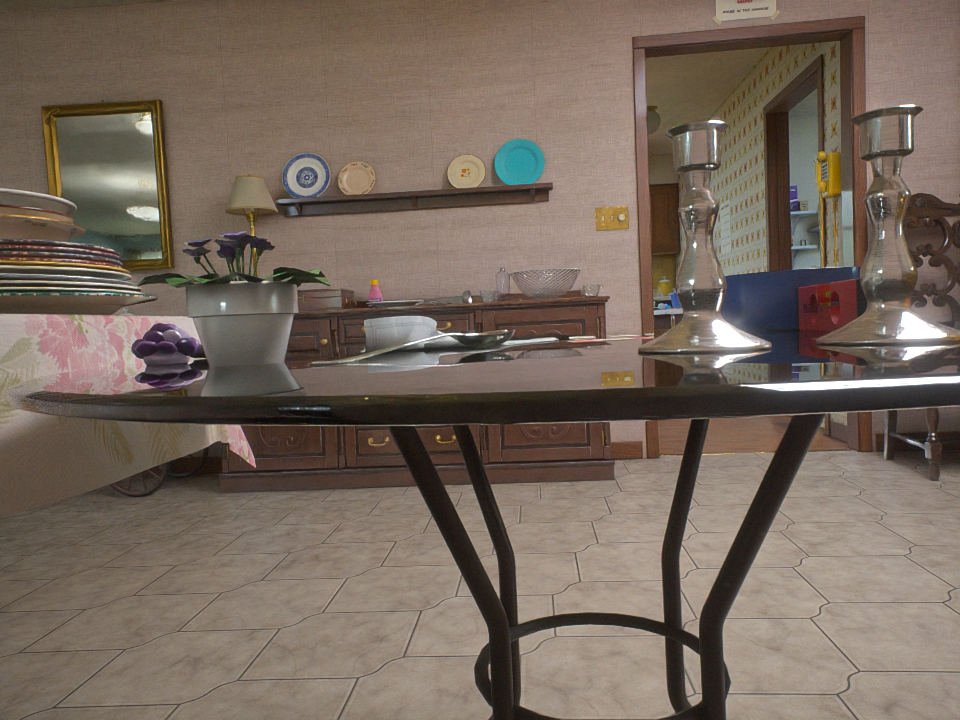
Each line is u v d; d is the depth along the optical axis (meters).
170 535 2.714
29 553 2.588
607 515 2.682
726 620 1.733
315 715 1.397
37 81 3.852
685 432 4.462
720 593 0.676
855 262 3.585
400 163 3.733
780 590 1.903
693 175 0.526
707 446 3.965
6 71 3.861
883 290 0.516
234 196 3.579
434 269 3.747
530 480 3.277
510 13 3.656
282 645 1.713
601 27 3.627
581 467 3.257
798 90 4.445
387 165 3.739
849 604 1.799
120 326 0.917
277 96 3.763
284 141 3.772
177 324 1.062
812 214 6.619
